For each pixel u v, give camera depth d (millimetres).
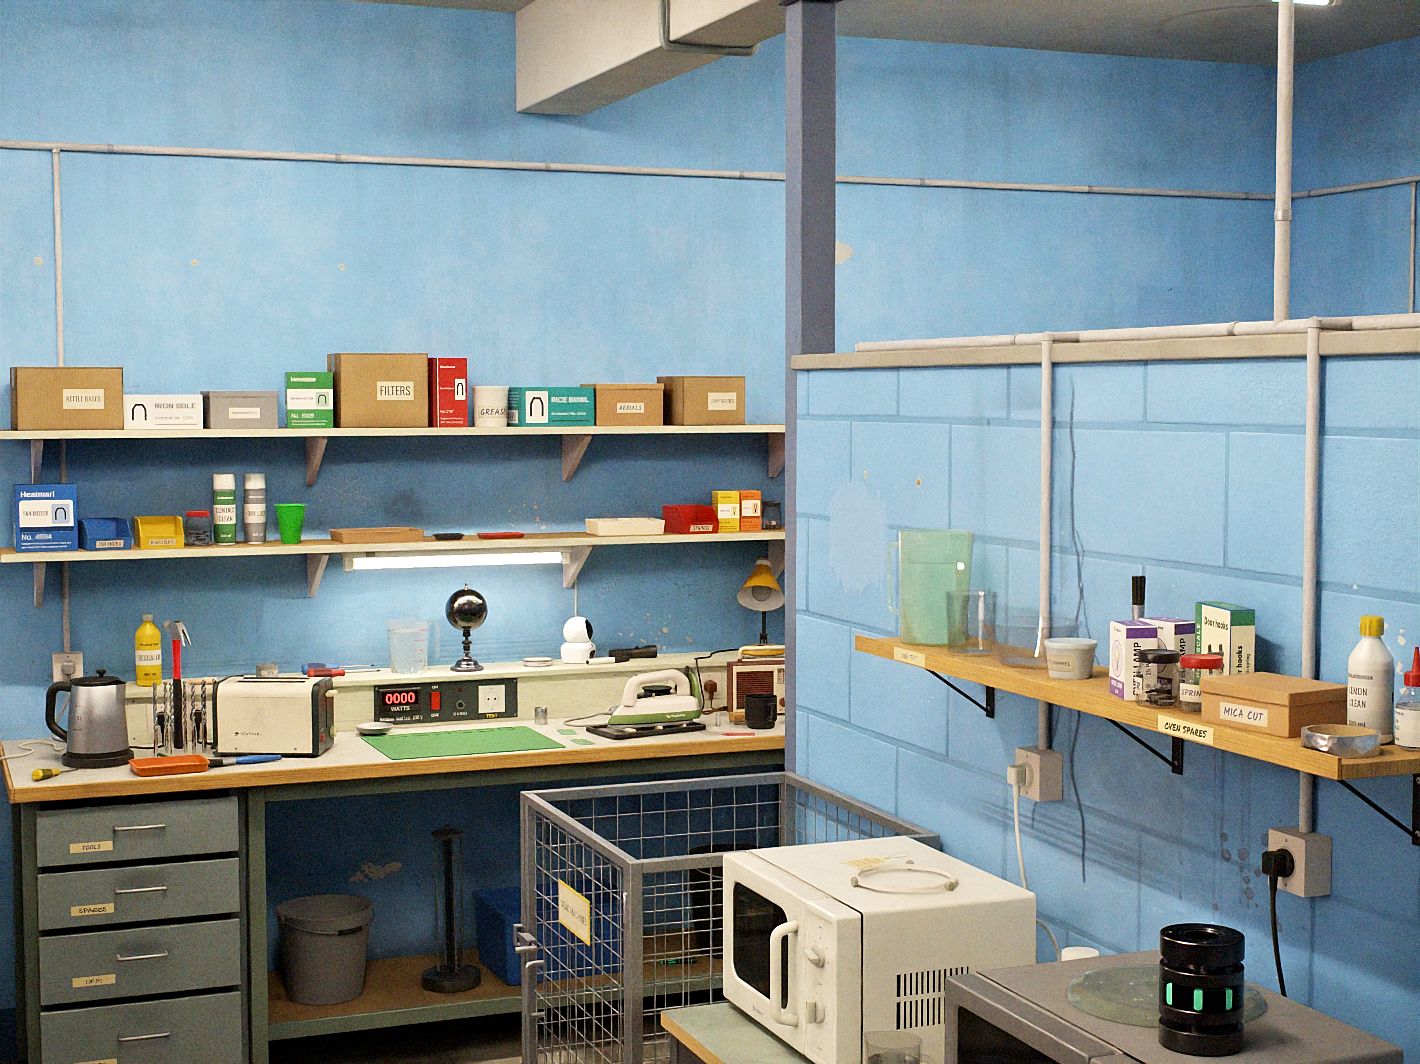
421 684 5550
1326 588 2588
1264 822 2716
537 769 5208
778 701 5734
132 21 5363
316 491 5616
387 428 5427
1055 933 3226
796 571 4135
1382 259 6305
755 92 6028
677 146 5947
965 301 6328
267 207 5521
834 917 2942
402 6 5625
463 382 5566
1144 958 2677
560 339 5850
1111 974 2604
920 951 2992
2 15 5244
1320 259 6581
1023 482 3284
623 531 5753
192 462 5488
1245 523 2739
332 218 5588
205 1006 4903
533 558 5636
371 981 5526
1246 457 2734
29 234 5300
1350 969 2559
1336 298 6512
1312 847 2575
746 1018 3289
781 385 6114
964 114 6289
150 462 5447
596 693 5742
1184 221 6608
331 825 5687
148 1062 4861
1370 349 2477
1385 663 2371
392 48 5622
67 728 5408
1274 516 2681
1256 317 6733
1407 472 2442
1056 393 3183
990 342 3451
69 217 5334
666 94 5925
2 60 5251
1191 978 2277
